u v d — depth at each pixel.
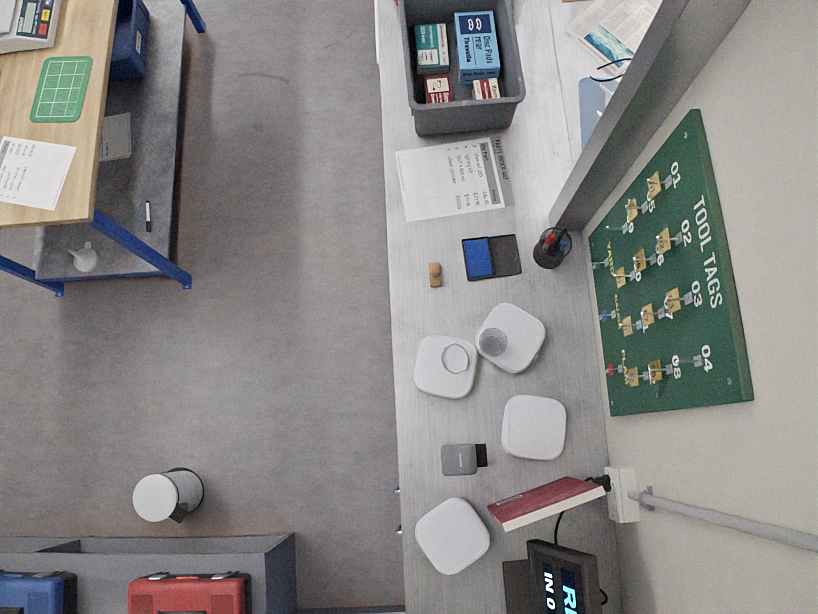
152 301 2.546
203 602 1.693
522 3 1.647
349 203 2.641
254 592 1.836
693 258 0.900
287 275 2.565
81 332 2.517
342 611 2.183
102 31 1.837
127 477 2.368
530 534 1.393
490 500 1.414
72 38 1.834
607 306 1.342
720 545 0.875
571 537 1.389
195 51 2.848
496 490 1.419
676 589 1.043
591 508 1.405
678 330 0.969
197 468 2.375
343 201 2.643
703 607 0.931
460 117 1.560
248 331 2.509
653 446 1.145
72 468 2.377
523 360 1.425
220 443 2.398
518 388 1.477
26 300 2.555
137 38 2.497
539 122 1.652
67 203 1.693
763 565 0.751
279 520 2.323
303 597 2.251
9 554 1.865
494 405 1.468
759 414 0.761
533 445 1.376
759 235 0.743
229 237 2.611
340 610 2.197
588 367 1.487
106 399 2.446
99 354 2.493
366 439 2.396
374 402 2.431
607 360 1.362
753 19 0.711
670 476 1.066
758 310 0.755
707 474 0.917
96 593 1.836
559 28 1.727
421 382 1.416
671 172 0.959
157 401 2.442
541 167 1.619
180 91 2.794
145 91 2.552
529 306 1.527
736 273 0.807
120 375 2.470
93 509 2.337
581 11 1.741
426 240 1.573
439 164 1.624
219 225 2.625
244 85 2.795
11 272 2.232
